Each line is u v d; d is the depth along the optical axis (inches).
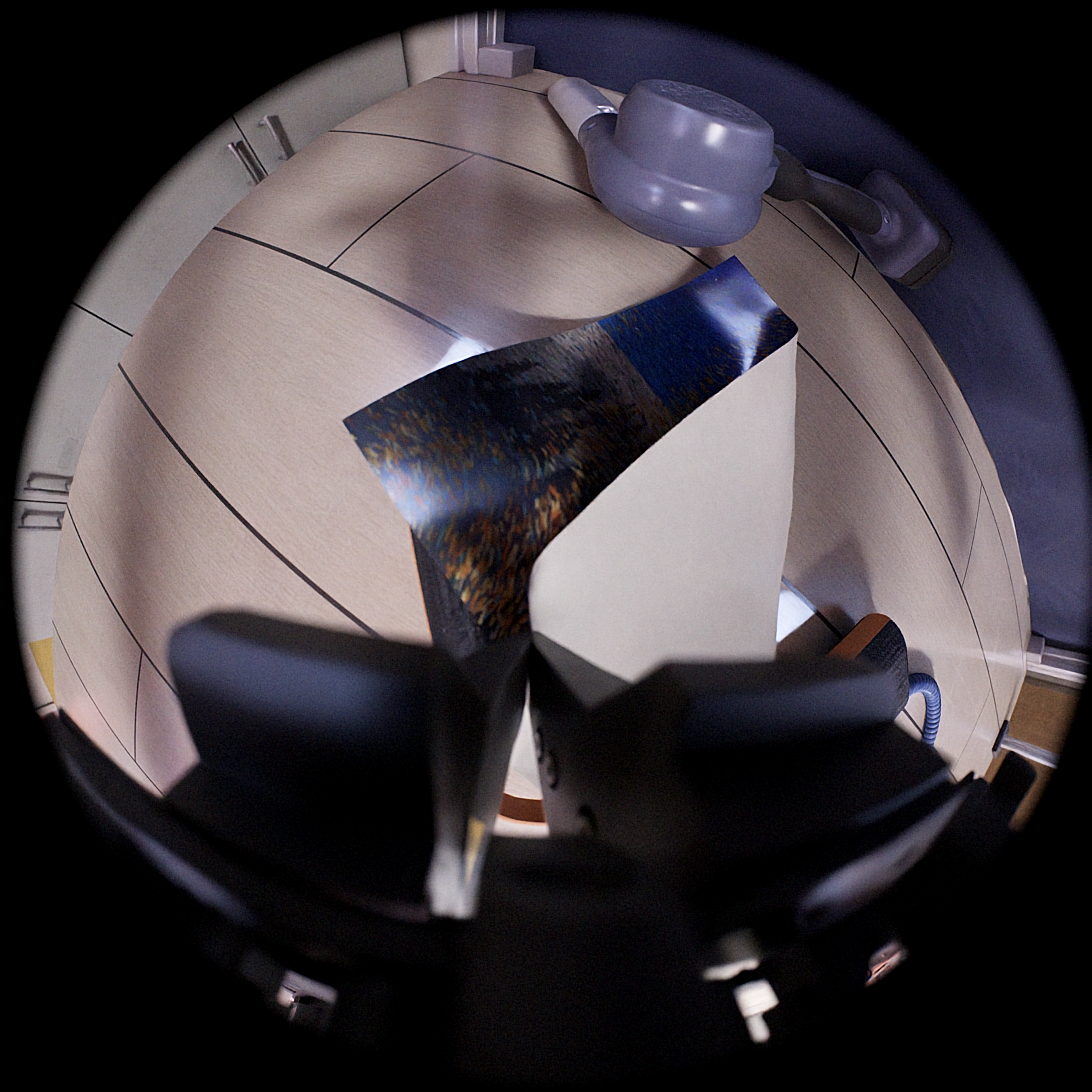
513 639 3.41
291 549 5.49
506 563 4.21
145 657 4.95
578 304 5.92
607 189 4.38
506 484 4.21
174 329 4.74
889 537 6.94
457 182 5.51
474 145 5.47
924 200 3.19
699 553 4.53
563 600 4.34
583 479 4.47
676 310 6.09
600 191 4.56
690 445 4.46
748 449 4.65
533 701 3.23
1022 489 7.00
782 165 3.50
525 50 4.06
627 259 6.00
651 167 3.66
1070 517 4.56
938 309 6.09
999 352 4.87
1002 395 5.75
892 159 2.83
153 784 4.84
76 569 4.38
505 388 4.59
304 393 5.41
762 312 5.73
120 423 4.60
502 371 4.70
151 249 8.70
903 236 3.81
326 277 5.31
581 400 5.25
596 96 4.01
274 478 5.40
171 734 5.05
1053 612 7.41
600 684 2.27
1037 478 5.85
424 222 5.49
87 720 4.31
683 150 3.07
